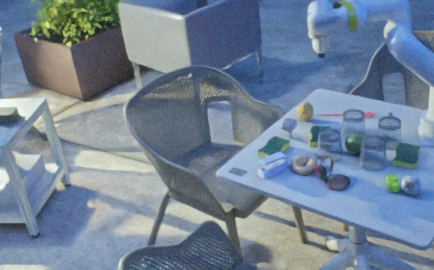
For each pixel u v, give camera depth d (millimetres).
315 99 2176
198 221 2764
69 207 2992
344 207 1580
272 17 5340
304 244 2533
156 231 2480
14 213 2749
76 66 3975
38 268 2595
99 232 2777
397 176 1640
